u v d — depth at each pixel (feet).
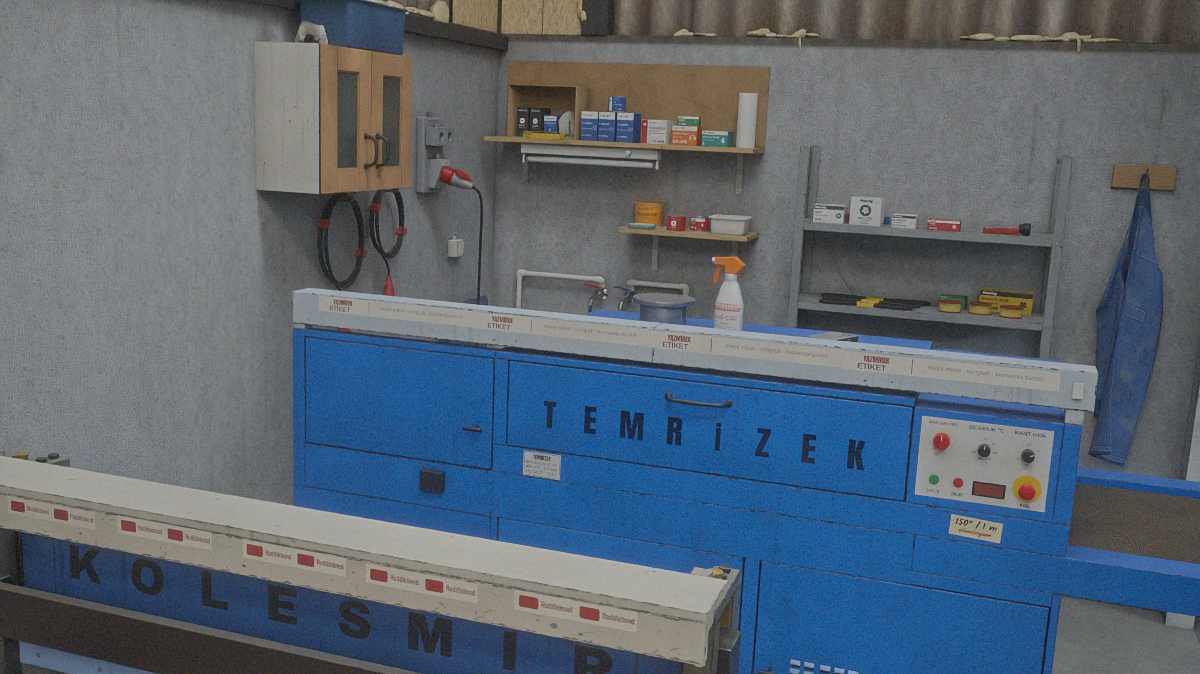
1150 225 14.134
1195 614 8.538
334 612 5.487
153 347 10.324
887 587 9.286
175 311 10.560
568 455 10.056
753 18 15.686
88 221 9.422
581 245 16.852
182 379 10.750
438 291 15.682
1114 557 8.838
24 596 5.748
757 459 9.479
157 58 10.001
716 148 15.127
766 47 15.500
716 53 15.738
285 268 12.166
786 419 9.342
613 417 9.850
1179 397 14.486
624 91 16.236
